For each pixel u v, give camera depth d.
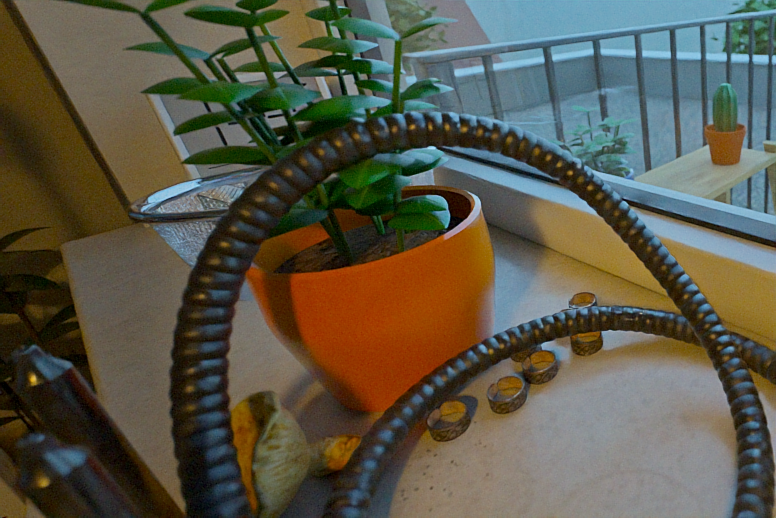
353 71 0.245
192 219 0.316
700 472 0.223
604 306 0.302
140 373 0.300
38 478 0.122
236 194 0.427
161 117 0.453
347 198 0.219
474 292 0.267
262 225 0.188
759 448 0.211
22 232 0.951
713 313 0.262
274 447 0.196
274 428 0.198
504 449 0.238
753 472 0.202
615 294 0.358
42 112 1.086
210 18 0.185
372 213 0.254
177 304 0.370
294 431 0.206
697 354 0.295
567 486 0.219
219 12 0.184
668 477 0.221
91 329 0.345
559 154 0.247
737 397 0.233
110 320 0.354
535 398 0.268
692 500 0.211
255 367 0.301
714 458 0.229
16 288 0.900
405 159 0.218
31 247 1.115
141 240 0.478
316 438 0.249
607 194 0.261
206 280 0.179
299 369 0.297
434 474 0.227
